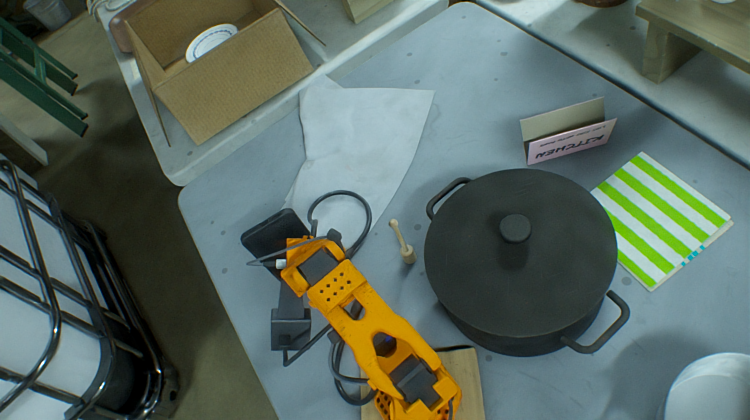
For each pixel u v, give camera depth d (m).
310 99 1.020
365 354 0.454
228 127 1.067
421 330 0.699
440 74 0.972
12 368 1.093
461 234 0.632
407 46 1.047
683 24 0.688
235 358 1.594
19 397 1.145
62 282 1.431
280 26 0.984
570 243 0.582
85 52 3.155
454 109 0.910
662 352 0.591
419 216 0.804
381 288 0.753
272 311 0.528
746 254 0.622
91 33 3.294
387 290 0.748
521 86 0.896
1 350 1.058
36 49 2.573
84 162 2.448
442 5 1.130
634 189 0.720
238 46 0.970
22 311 1.126
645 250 0.666
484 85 0.923
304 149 0.962
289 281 0.502
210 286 1.783
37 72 2.365
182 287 1.817
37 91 2.327
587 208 0.610
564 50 0.926
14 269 1.220
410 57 1.024
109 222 2.136
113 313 1.546
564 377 0.610
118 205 2.180
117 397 1.386
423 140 0.890
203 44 1.242
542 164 0.792
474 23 1.029
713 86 0.780
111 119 2.590
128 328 1.605
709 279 0.620
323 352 0.721
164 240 1.976
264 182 0.944
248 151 1.006
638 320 0.621
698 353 0.577
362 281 0.469
